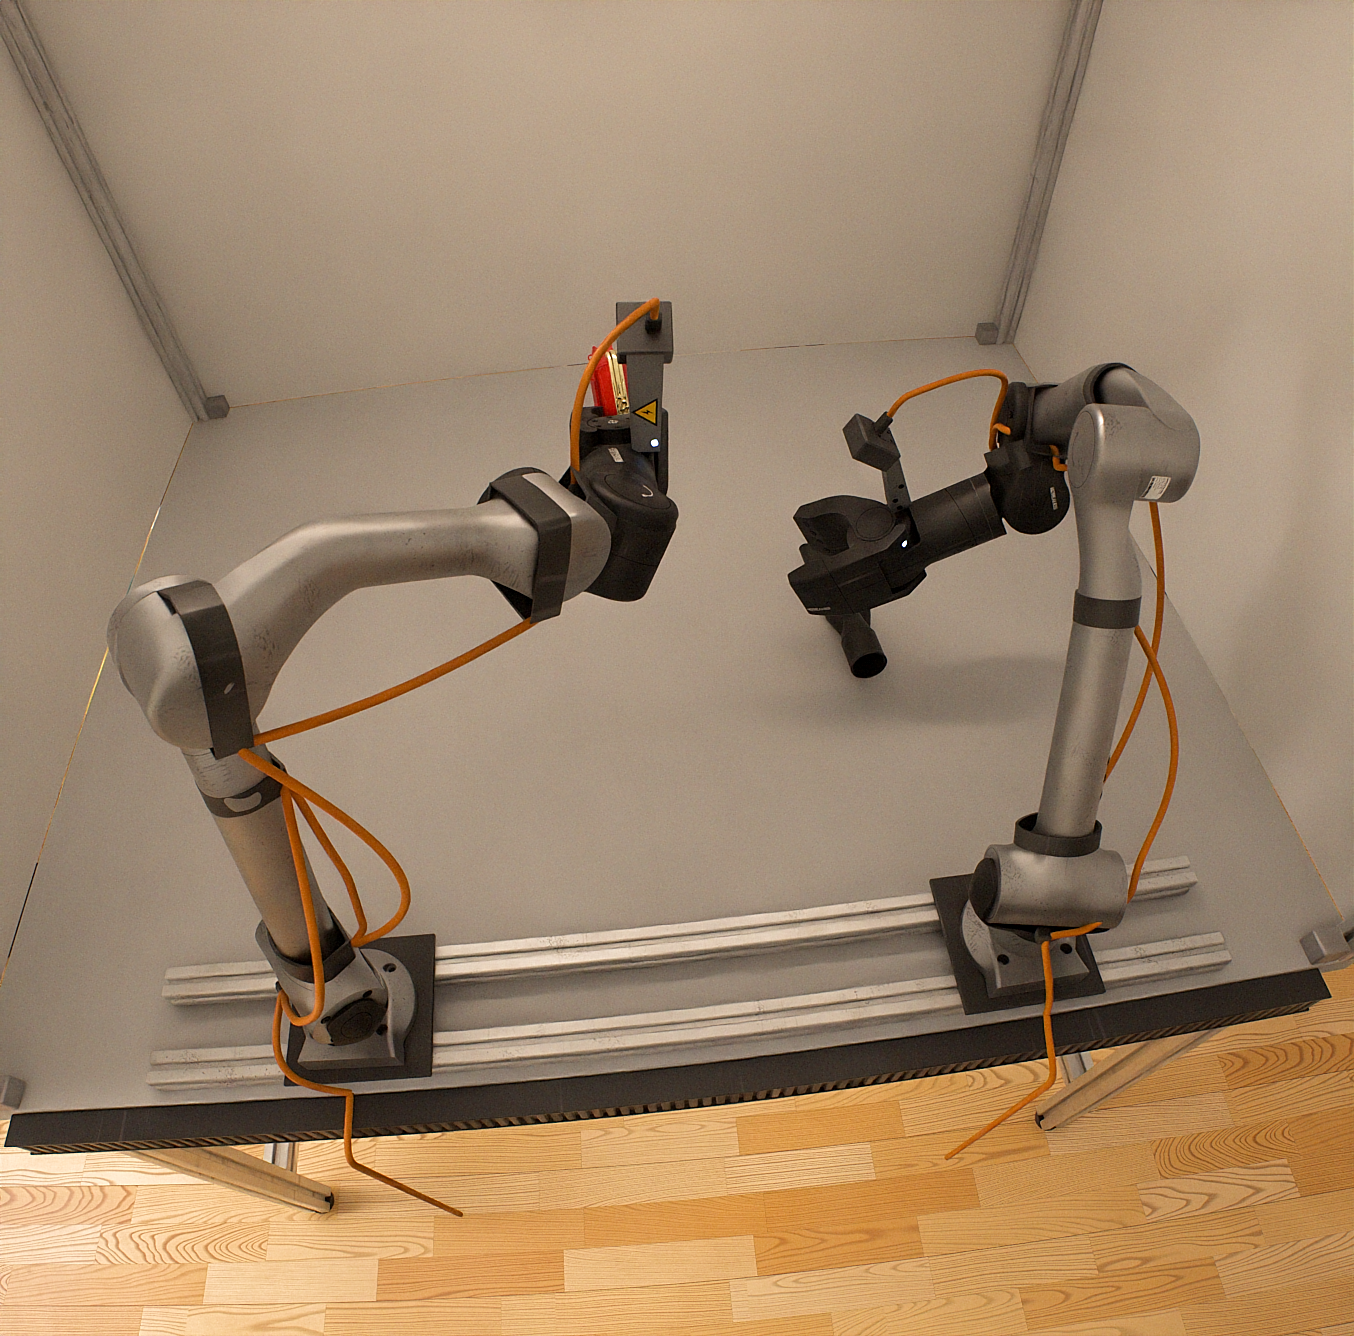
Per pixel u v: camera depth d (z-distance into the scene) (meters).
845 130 1.170
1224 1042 1.595
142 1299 1.397
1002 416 0.807
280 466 1.313
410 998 0.780
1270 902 0.847
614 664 1.059
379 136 1.114
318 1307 1.393
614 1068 0.785
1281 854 0.878
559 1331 1.369
